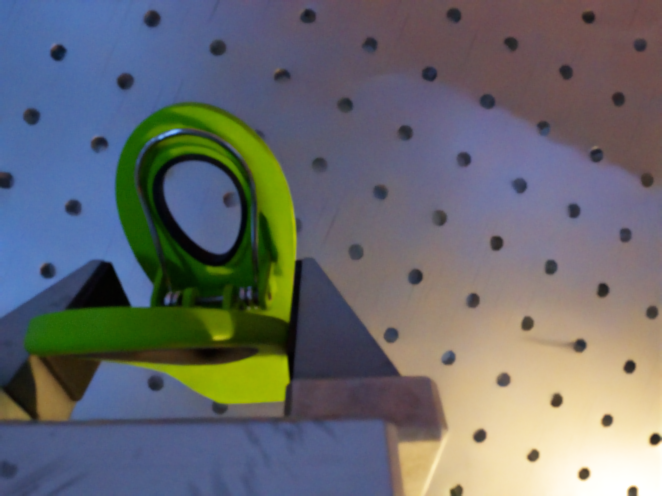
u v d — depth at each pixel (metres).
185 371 0.106
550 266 0.322
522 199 0.308
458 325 0.308
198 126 0.091
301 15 0.292
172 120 0.091
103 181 0.279
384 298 0.301
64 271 0.279
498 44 0.301
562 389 0.318
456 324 0.307
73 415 0.284
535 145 0.307
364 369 0.071
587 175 0.312
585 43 0.307
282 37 0.286
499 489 0.317
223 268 0.109
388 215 0.299
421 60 0.296
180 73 0.280
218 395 0.136
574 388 0.319
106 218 0.280
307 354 0.074
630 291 0.320
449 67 0.298
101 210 0.280
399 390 0.064
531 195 0.309
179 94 0.281
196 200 0.285
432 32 0.296
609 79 0.310
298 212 0.292
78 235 0.279
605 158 0.313
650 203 0.318
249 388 0.130
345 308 0.084
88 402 0.284
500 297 0.310
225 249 0.289
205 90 0.283
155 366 0.098
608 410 0.323
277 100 0.288
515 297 0.311
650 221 0.319
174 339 0.056
